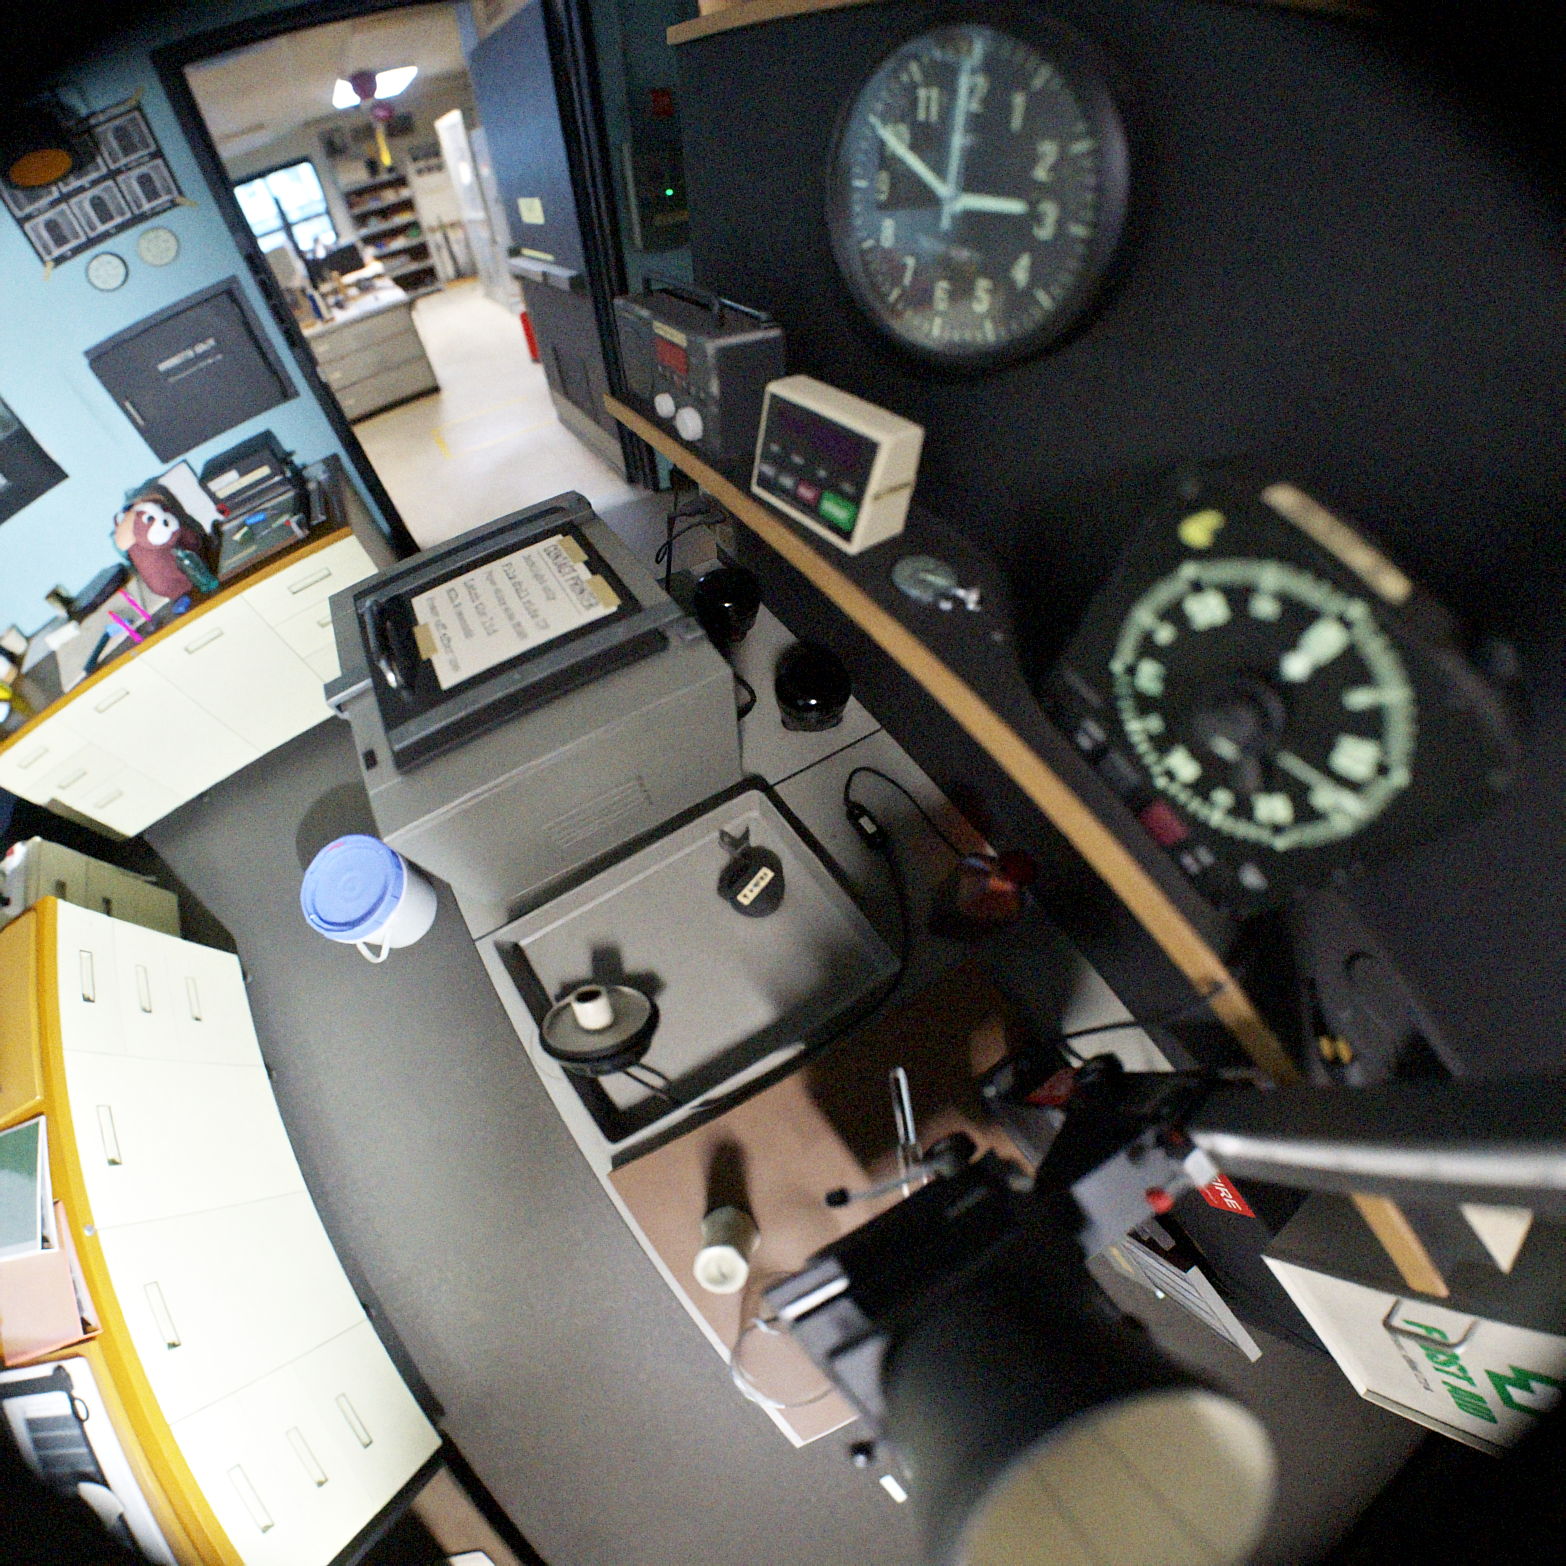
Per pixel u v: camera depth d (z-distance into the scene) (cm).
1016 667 39.8
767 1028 60.3
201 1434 37.4
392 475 276.3
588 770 54.5
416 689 51.4
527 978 62.5
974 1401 13.1
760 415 49.6
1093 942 61.1
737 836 71.8
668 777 64.1
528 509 68.3
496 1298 101.3
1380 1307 22.9
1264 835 24.6
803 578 77.0
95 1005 77.6
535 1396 88.3
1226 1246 58.4
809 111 27.8
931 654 40.4
